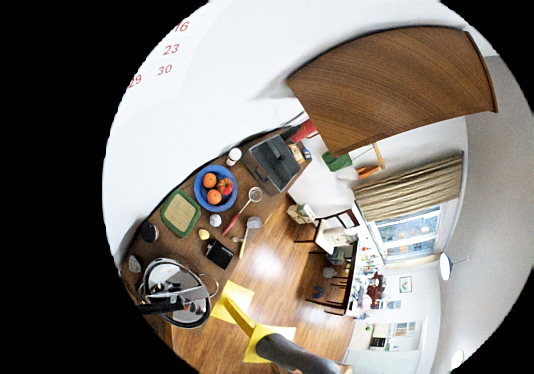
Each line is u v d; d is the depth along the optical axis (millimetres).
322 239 1666
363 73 198
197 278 169
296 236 1866
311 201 1877
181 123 112
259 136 766
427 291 2025
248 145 630
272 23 52
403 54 132
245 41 64
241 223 499
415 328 2424
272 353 214
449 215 1335
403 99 208
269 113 469
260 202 626
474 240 776
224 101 177
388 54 146
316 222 2171
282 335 383
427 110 200
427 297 1878
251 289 976
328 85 236
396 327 3129
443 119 194
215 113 189
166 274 89
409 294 2306
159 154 98
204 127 197
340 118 283
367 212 1566
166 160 134
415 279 2571
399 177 1211
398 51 131
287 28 73
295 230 1888
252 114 359
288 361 175
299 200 1934
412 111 218
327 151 1296
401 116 236
